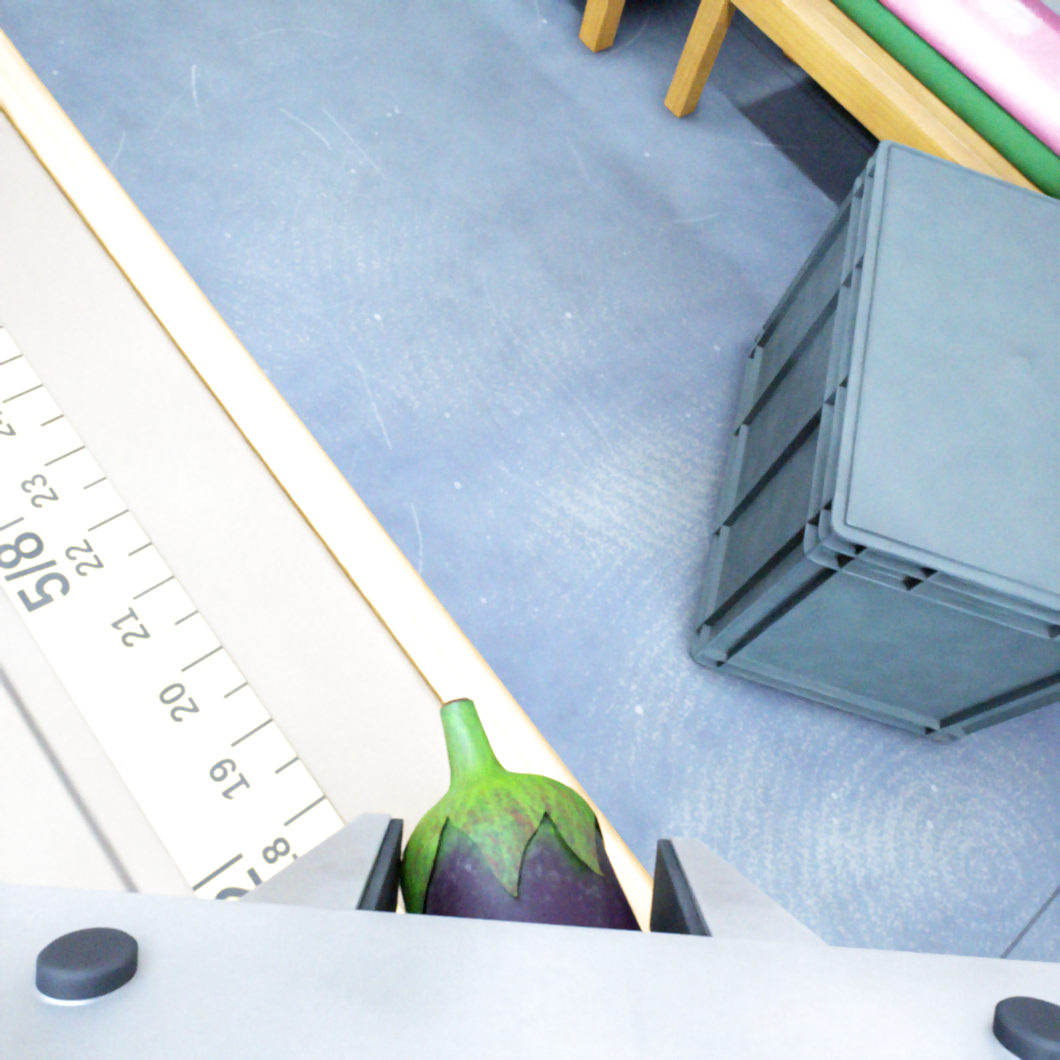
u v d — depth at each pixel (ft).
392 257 4.807
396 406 4.425
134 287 0.979
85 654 0.797
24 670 0.784
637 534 4.376
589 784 3.822
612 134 5.522
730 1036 0.191
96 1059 0.168
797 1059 0.186
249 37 5.292
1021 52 4.350
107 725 0.776
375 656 0.847
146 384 0.921
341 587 0.869
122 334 0.940
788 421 3.926
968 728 4.056
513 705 0.854
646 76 5.807
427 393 4.490
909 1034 0.198
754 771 3.983
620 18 6.005
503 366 4.645
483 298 4.806
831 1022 0.200
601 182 5.332
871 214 3.581
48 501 0.849
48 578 0.819
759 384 4.661
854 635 3.578
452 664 0.858
